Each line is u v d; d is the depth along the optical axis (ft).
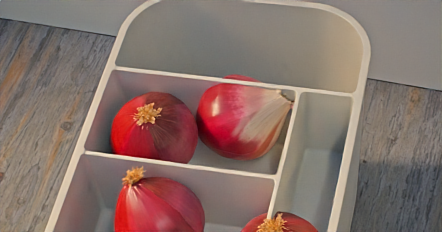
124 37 1.536
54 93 1.932
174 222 1.352
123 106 1.470
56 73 1.960
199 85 1.490
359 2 1.756
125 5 1.925
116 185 1.462
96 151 1.472
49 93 1.933
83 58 1.976
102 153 1.418
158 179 1.388
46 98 1.926
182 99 1.522
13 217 1.779
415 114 1.838
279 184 1.369
